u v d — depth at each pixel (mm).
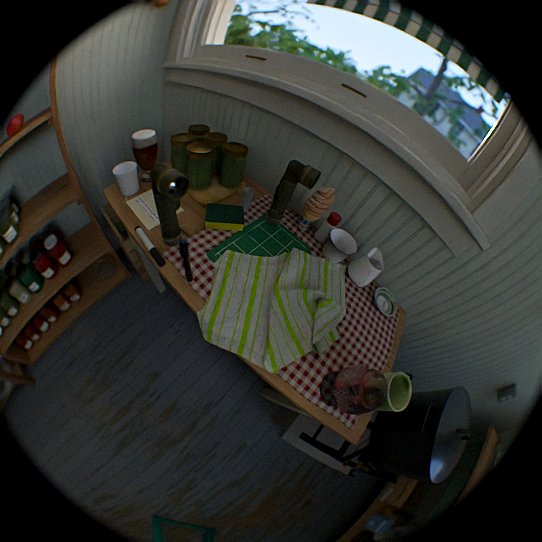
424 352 573
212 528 381
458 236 306
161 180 246
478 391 407
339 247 532
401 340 631
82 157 524
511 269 216
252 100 429
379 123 303
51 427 383
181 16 217
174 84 533
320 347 387
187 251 292
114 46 203
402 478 556
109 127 535
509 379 251
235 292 398
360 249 550
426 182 303
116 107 483
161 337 943
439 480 146
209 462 668
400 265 482
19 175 259
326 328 406
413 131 287
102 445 510
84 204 503
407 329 583
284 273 441
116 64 297
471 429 481
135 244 637
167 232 371
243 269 429
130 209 431
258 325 377
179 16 217
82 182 610
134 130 657
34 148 263
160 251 399
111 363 776
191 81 473
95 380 692
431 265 410
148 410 726
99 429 557
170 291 1088
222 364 970
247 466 701
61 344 689
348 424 312
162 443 655
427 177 278
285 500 600
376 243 500
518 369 210
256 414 875
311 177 366
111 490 340
